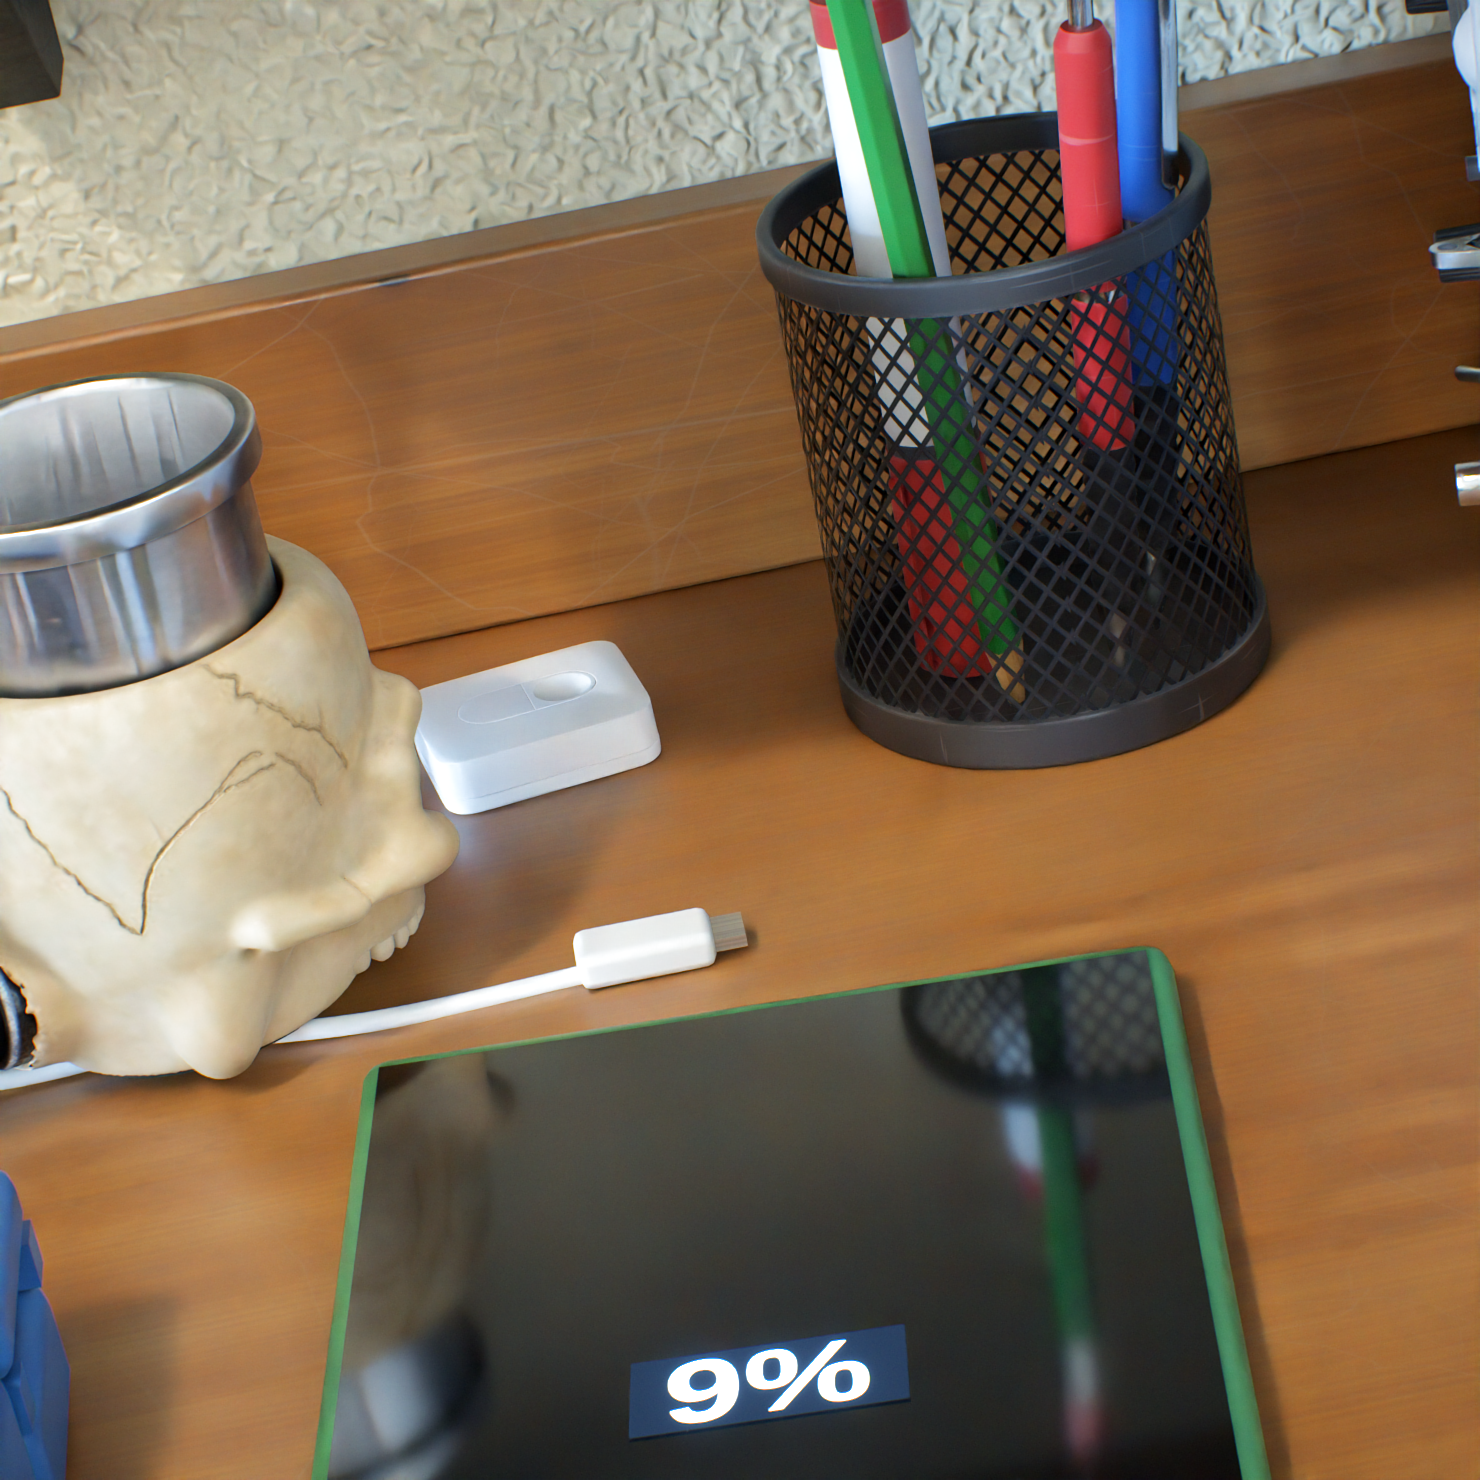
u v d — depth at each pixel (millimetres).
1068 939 734
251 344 850
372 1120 699
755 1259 645
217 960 718
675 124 859
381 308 849
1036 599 845
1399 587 829
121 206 854
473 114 854
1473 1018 690
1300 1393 612
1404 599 824
